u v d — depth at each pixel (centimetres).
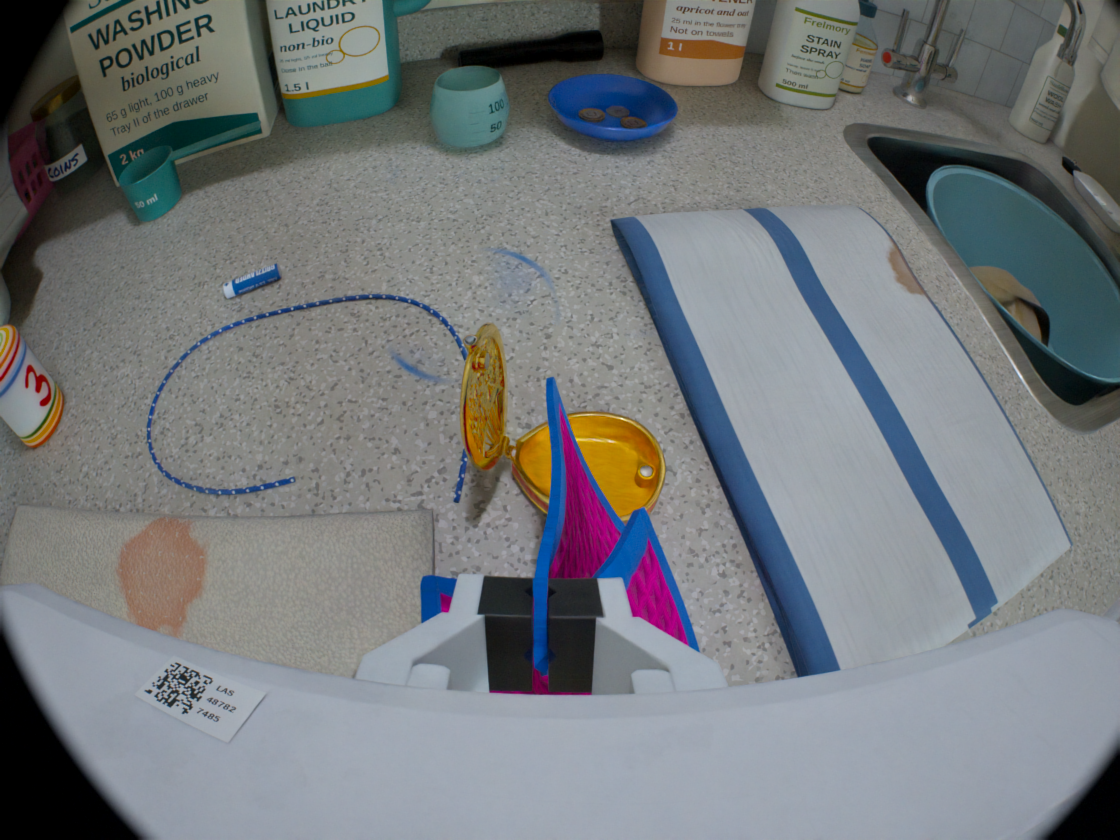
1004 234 61.1
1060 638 6.1
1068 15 55.5
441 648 8.3
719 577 25.3
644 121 47.2
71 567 19.8
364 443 27.9
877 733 5.2
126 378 28.5
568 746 5.3
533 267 36.0
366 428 28.4
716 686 7.5
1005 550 25.5
